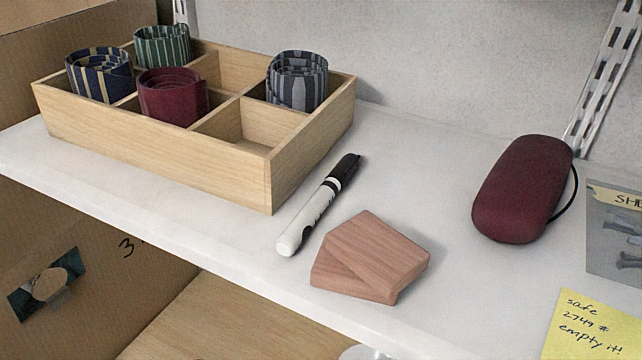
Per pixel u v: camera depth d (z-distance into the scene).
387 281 0.307
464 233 0.398
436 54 0.537
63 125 0.471
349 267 0.333
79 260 1.046
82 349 0.733
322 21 0.583
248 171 0.387
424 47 0.539
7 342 0.605
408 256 0.324
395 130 0.531
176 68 0.458
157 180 0.440
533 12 0.468
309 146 0.436
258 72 0.551
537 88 0.504
